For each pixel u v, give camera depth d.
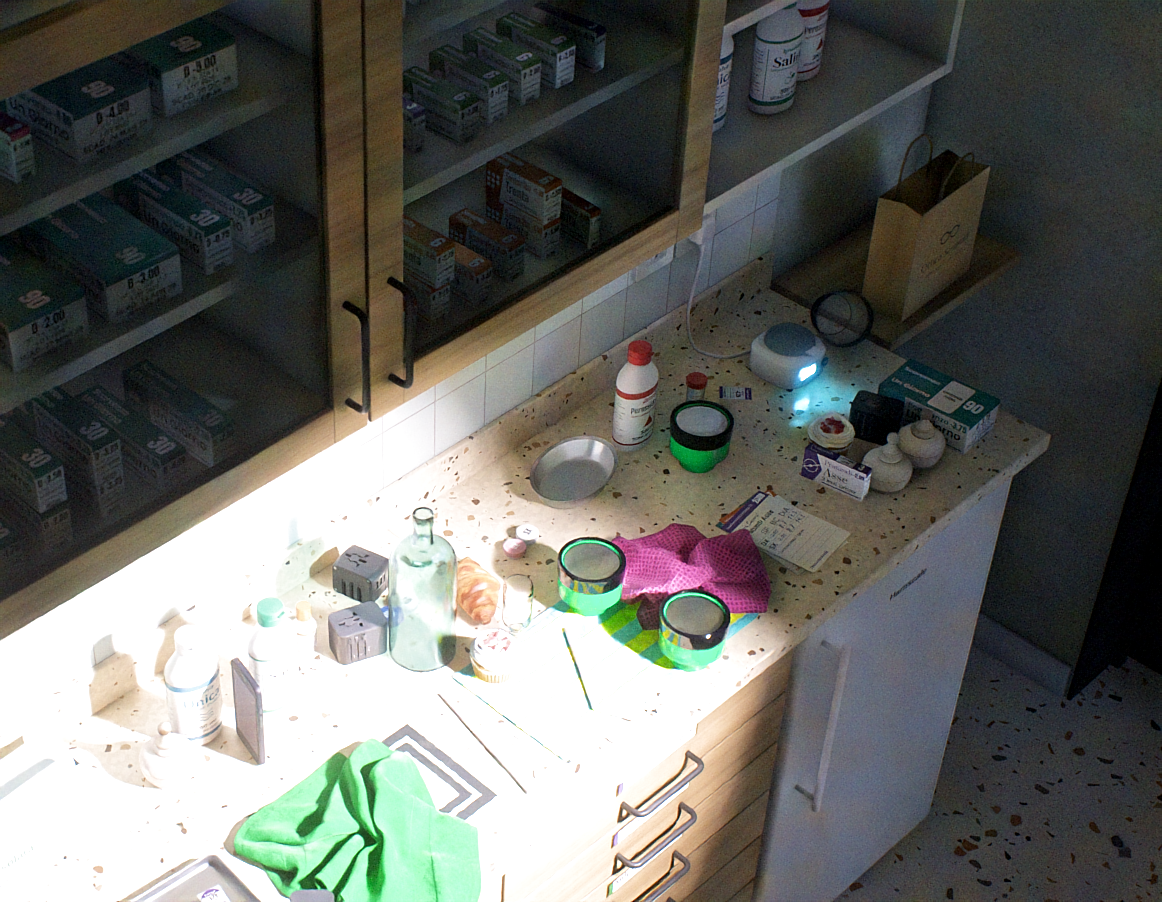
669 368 3.125
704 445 2.871
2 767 2.437
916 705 3.187
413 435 2.799
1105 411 3.405
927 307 3.236
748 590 2.727
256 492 2.615
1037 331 3.438
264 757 2.497
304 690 2.608
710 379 3.101
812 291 3.277
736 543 2.765
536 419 2.982
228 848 2.409
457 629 2.689
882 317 3.218
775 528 2.826
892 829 3.393
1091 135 3.186
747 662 2.630
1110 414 3.400
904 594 2.929
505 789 2.470
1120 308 3.290
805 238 3.322
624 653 2.642
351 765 2.466
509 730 2.547
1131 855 3.475
